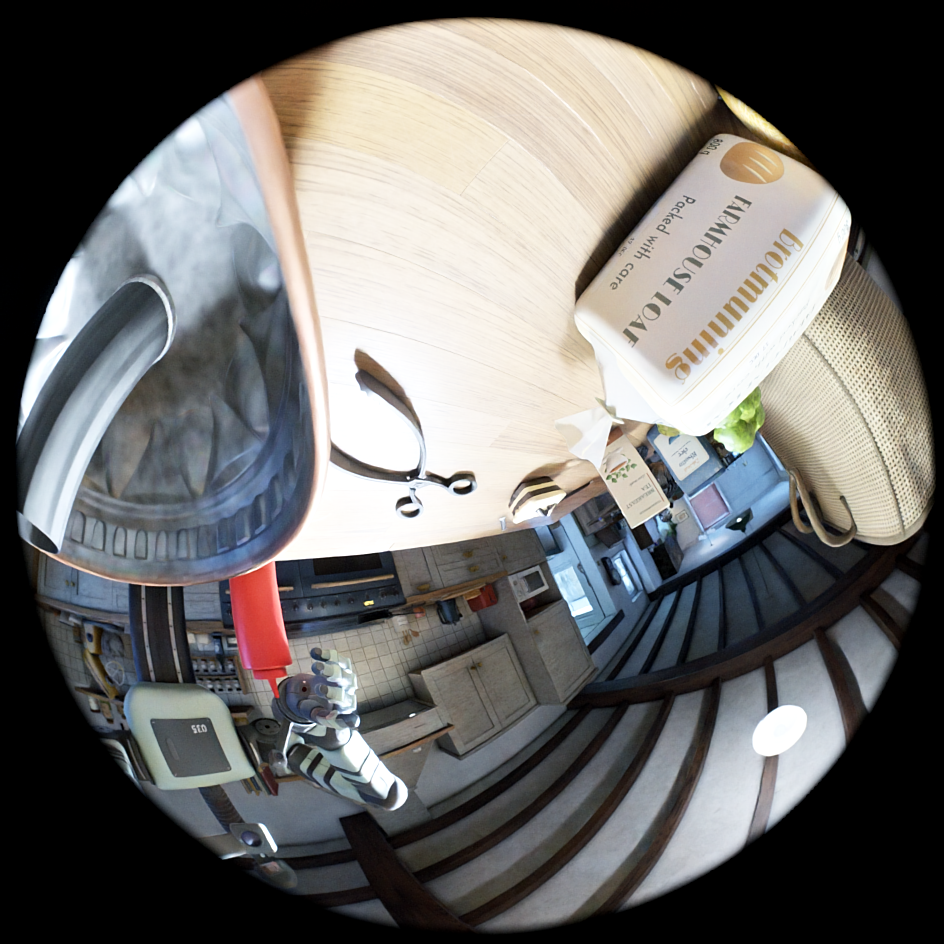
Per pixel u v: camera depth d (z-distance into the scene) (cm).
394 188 6.2
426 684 140.6
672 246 7.7
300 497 8.2
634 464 33.2
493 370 18.7
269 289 5.6
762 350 6.4
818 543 113.3
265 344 7.1
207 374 8.8
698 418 10.4
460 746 117.4
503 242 10.3
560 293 14.2
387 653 165.2
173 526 8.8
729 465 606.1
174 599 30.9
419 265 10.3
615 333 12.0
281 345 7.0
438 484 28.7
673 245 7.6
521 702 162.8
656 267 8.9
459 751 114.2
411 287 11.2
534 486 38.9
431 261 10.3
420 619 198.6
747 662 87.4
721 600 215.3
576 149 5.2
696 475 35.4
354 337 12.4
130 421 6.0
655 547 565.4
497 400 21.9
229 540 10.2
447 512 39.3
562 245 11.0
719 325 7.2
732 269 5.5
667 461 39.9
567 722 167.4
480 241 10.0
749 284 5.1
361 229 7.5
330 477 22.0
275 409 9.1
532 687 174.1
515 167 6.3
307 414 6.0
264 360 7.5
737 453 551.5
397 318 12.5
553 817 56.0
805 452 16.5
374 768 22.5
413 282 11.0
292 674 115.2
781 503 318.6
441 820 65.3
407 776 87.8
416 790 94.3
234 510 10.7
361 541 37.2
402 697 147.3
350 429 18.3
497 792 94.6
